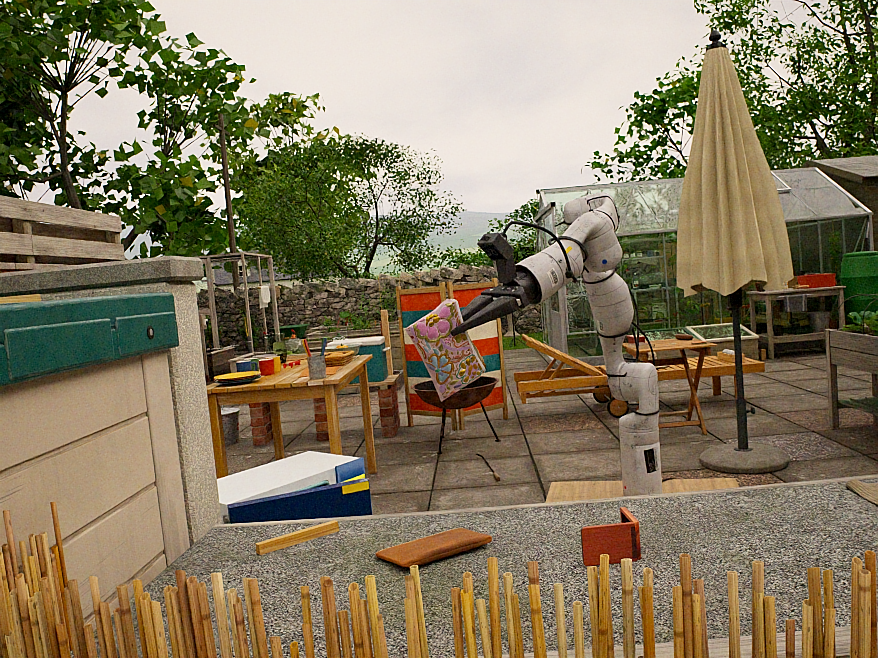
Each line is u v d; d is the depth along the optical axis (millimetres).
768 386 5998
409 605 604
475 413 5442
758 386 6042
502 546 1168
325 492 2468
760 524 1152
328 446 5198
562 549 1129
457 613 606
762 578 572
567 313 8260
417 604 609
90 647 654
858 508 1176
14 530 867
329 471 2760
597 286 1523
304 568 1141
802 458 3797
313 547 1242
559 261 1126
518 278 1107
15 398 895
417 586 608
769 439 4262
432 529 1290
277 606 996
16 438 889
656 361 4873
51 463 960
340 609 970
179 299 1436
